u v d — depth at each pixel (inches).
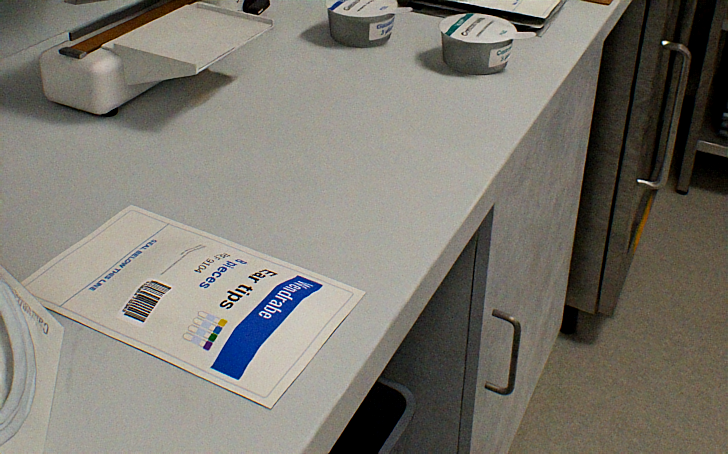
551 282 62.07
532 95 39.05
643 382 71.40
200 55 35.13
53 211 29.69
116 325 24.70
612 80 64.59
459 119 36.70
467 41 39.87
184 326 24.33
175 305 24.85
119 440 21.20
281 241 28.49
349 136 35.04
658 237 89.69
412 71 40.98
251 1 42.29
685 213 93.90
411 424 49.60
